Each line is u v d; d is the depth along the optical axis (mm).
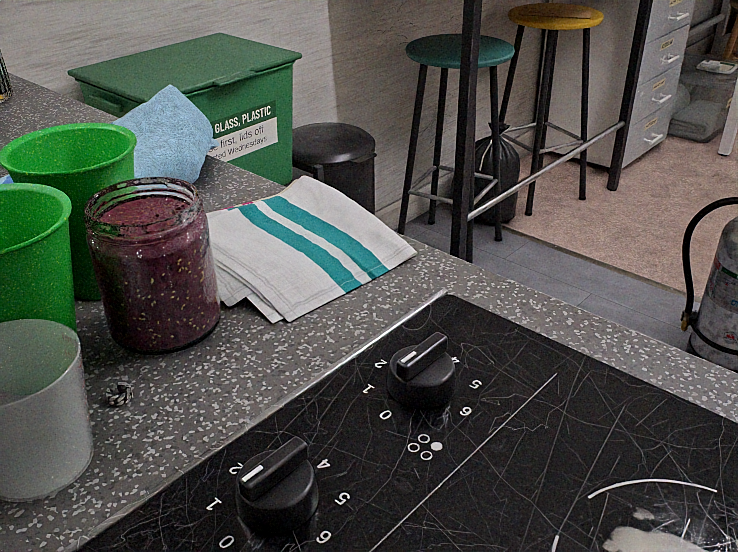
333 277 518
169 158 625
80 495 363
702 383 426
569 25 2226
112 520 341
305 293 503
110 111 1378
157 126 655
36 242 370
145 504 350
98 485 368
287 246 543
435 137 2306
